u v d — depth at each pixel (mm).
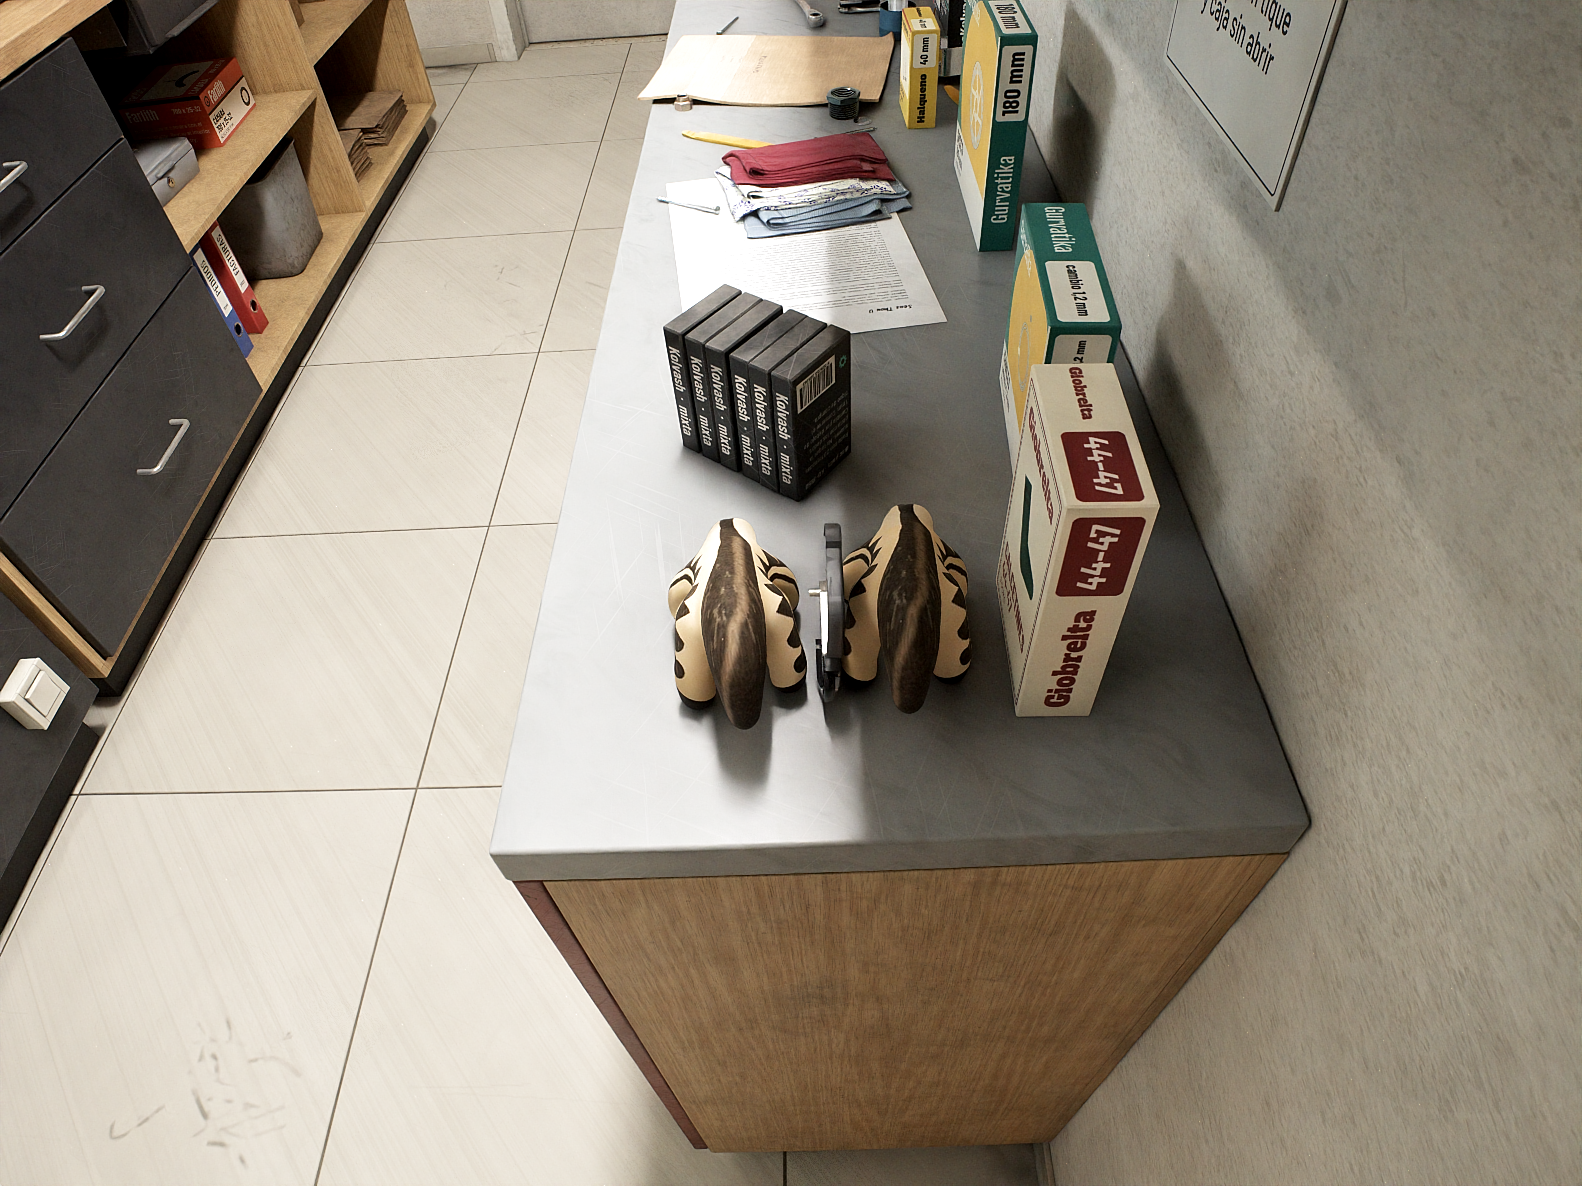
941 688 530
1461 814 354
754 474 640
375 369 2296
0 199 1345
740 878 500
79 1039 1274
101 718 1641
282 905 1400
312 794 1524
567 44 3714
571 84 3433
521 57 3645
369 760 1564
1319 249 441
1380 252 392
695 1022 692
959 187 911
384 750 1576
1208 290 572
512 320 2408
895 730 513
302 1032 1277
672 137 1013
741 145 985
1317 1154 468
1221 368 560
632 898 518
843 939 569
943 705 522
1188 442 616
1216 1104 599
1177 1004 668
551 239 2674
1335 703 446
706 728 519
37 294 1418
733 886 507
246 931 1374
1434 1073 372
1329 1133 456
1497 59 313
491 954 1342
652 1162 1160
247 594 1822
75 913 1399
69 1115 1208
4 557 1368
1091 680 488
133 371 1636
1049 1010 686
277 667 1701
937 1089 864
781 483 628
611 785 498
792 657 503
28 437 1398
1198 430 599
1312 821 471
